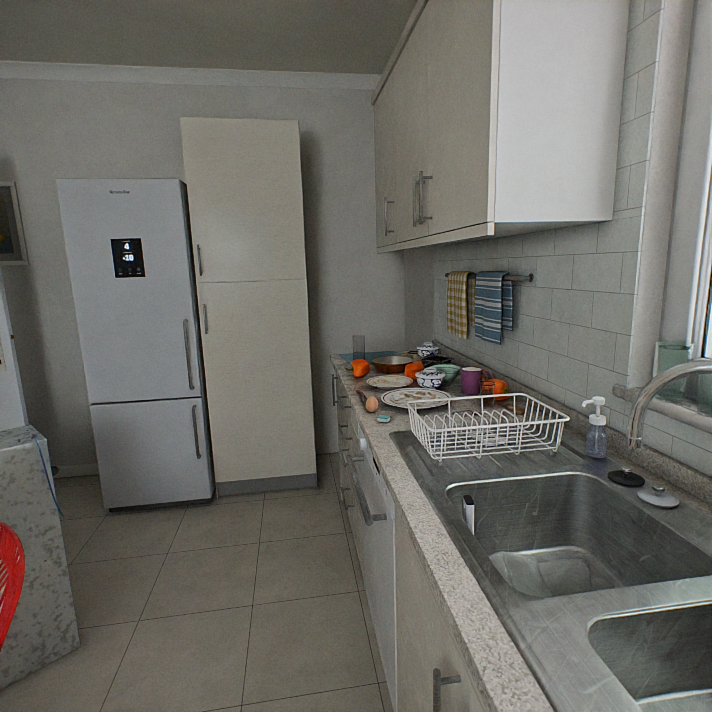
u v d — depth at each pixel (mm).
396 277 3302
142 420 2574
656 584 692
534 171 1104
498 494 1041
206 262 2532
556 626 617
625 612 640
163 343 2513
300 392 2749
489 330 1726
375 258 3254
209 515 2640
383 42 2554
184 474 2668
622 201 1117
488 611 650
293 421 2776
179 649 1715
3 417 2607
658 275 1095
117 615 1894
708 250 986
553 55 1060
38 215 2888
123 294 2436
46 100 2781
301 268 2614
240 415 2720
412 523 874
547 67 1063
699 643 661
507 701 517
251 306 2612
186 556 2268
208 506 2740
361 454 1704
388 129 2077
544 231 1460
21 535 1565
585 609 646
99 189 2327
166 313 2486
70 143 2841
